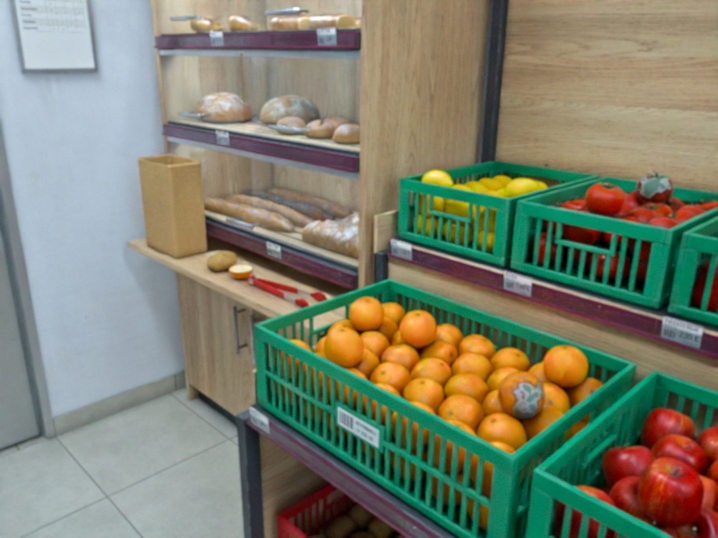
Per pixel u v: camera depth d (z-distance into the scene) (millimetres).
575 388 1106
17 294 2060
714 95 1302
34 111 1936
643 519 798
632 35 1392
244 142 1786
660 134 1396
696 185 1366
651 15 1355
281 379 1210
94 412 2322
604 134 1488
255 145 1751
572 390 1109
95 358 2281
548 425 990
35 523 1828
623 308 1103
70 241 2113
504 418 988
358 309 1290
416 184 1413
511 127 1664
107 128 2107
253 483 1371
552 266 1254
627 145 1454
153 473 2052
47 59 1914
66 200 2070
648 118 1407
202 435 2259
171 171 1875
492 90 1653
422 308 1459
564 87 1533
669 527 780
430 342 1238
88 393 2296
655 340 1074
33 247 2033
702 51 1300
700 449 937
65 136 2018
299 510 1460
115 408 2379
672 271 1095
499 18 1591
